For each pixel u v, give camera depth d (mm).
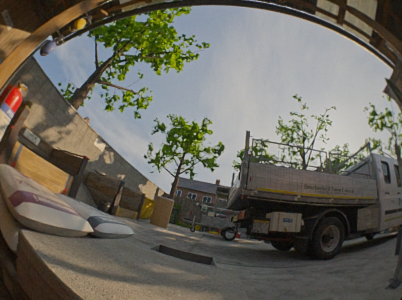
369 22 377
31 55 1313
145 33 3241
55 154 2306
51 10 1225
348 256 1169
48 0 1021
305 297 451
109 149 4435
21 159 1041
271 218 1923
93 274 167
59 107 2458
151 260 372
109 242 393
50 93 2138
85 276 148
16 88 382
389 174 1572
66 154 2263
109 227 526
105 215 636
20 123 979
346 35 934
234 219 2875
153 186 8106
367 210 1460
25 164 1102
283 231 1903
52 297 77
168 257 458
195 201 9390
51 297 76
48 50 502
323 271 860
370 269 395
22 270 84
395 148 452
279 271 1120
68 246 216
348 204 1764
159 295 182
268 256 2058
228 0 1220
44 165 1408
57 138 2544
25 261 98
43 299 66
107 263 239
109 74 6244
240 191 2021
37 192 287
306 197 1829
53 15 1375
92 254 247
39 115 1988
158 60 6596
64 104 2576
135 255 370
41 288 79
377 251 755
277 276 959
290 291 591
